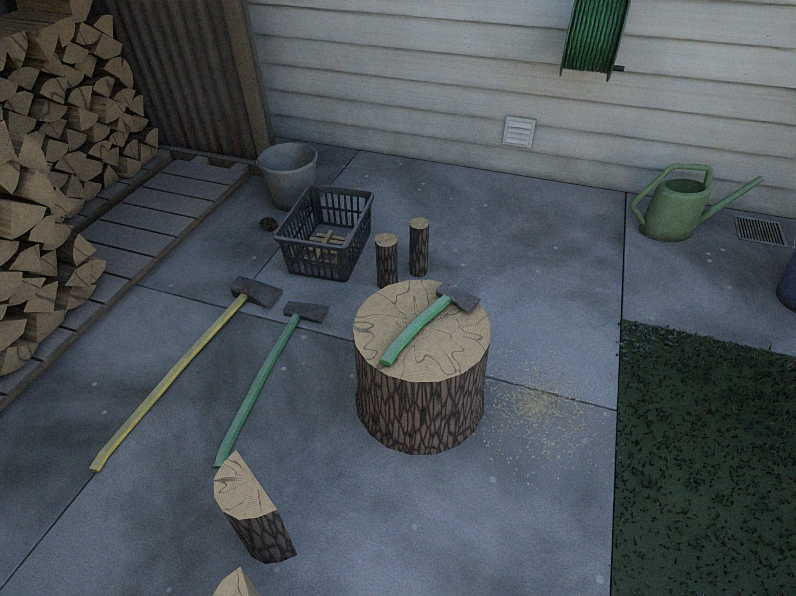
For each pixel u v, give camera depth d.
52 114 2.180
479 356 1.388
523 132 2.563
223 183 2.571
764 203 2.426
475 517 1.425
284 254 2.101
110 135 2.498
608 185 2.624
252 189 2.691
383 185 2.698
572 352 1.851
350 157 2.923
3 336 1.652
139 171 2.671
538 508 1.441
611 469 1.522
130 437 1.627
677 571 1.317
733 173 2.380
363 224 2.211
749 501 1.445
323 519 1.428
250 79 2.390
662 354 1.837
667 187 2.286
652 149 2.435
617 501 1.452
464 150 2.772
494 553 1.356
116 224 2.326
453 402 1.428
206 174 2.637
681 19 2.051
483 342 1.424
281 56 2.755
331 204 2.575
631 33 2.136
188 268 2.230
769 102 2.143
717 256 2.230
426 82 2.590
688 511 1.417
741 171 2.363
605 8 1.864
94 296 1.979
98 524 1.429
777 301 2.023
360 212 2.336
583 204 2.538
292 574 1.326
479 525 1.409
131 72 2.528
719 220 2.422
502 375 1.781
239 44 2.286
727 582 1.296
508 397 1.714
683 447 1.570
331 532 1.402
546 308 2.016
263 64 2.834
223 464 1.234
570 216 2.466
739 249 2.262
